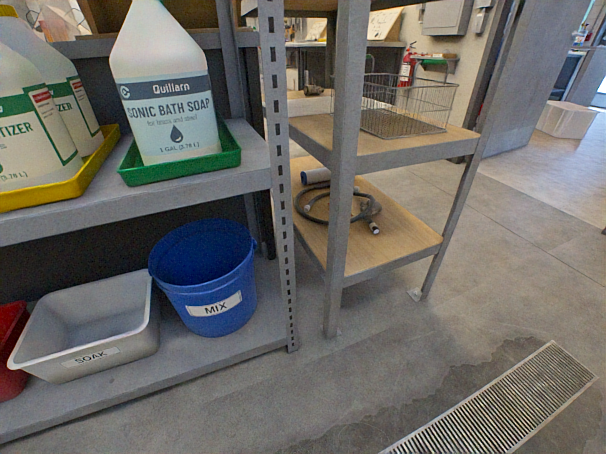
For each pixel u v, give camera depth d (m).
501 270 1.145
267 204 1.065
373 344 0.880
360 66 0.428
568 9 1.777
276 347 0.813
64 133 0.431
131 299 0.866
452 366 0.804
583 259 1.185
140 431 0.668
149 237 0.965
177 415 0.703
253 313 0.873
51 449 0.625
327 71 1.292
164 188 0.423
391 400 0.731
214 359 0.745
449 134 0.663
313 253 0.828
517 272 1.131
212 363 0.737
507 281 1.090
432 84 2.180
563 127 2.775
